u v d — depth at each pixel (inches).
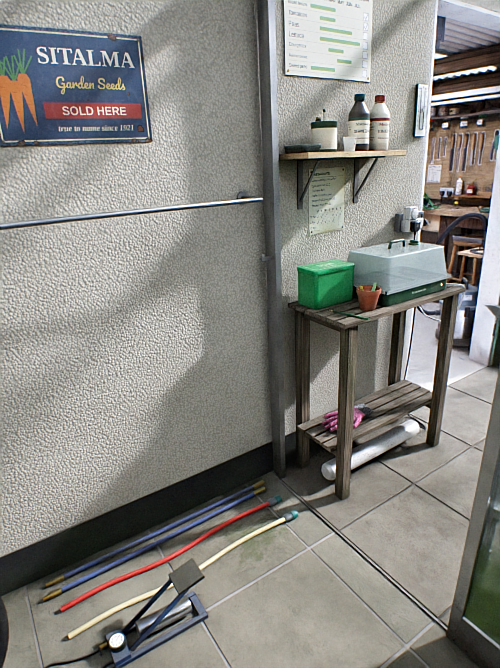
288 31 57.21
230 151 57.85
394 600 55.08
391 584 57.25
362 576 58.64
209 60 52.81
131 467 63.46
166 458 66.45
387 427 91.48
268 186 61.12
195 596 56.44
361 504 71.24
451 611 48.28
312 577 58.88
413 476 76.97
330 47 61.43
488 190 141.45
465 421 92.09
